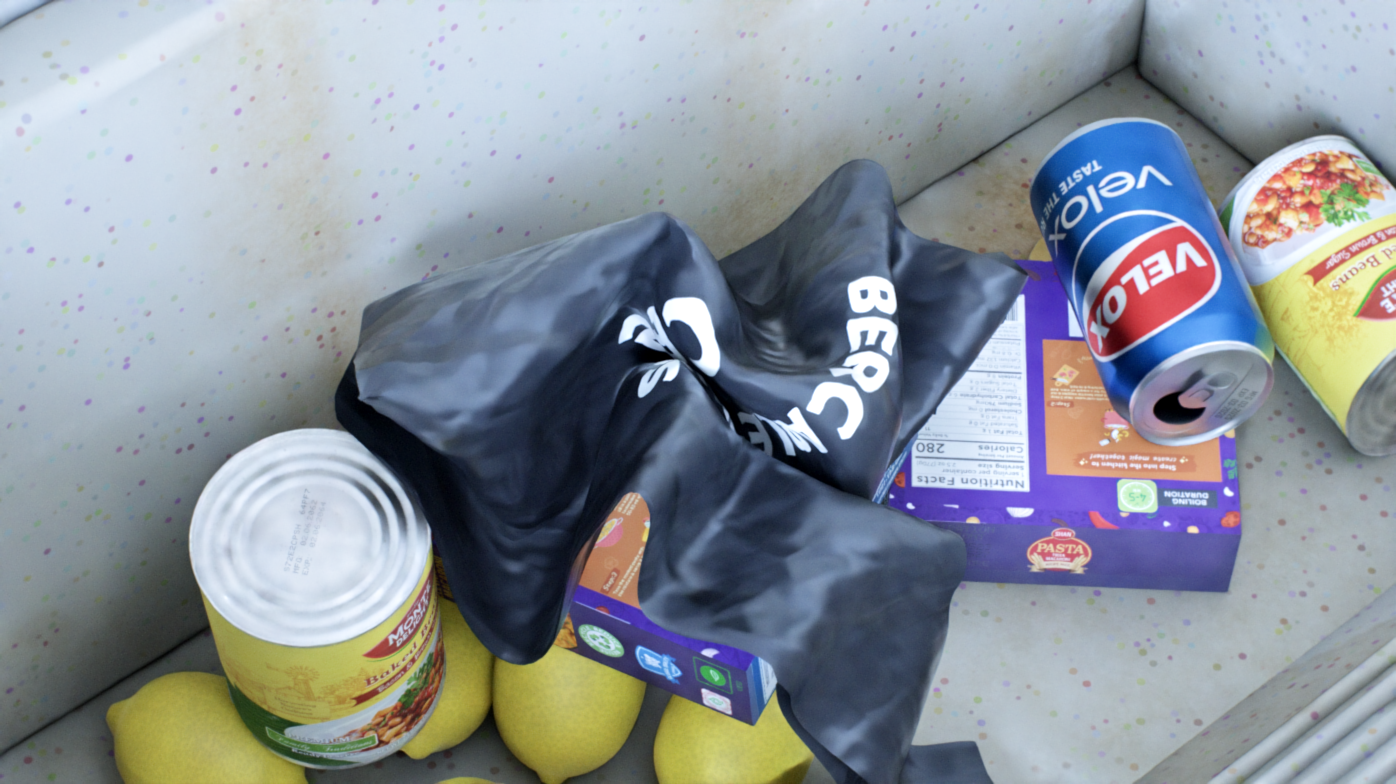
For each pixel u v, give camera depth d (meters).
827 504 0.895
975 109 1.174
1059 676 1.040
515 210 1.013
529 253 0.905
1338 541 1.078
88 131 0.849
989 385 1.079
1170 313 1.022
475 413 0.873
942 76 1.142
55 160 0.848
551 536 0.956
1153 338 1.021
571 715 0.979
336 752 0.955
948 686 1.038
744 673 0.923
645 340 0.957
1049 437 1.063
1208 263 1.037
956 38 1.131
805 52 1.069
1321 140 1.108
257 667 0.903
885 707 0.912
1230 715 1.024
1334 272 1.072
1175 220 1.048
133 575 1.000
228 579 0.890
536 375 0.882
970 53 1.144
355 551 0.897
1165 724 1.026
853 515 0.891
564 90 0.988
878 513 0.893
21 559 0.954
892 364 0.914
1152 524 1.037
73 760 1.019
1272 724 0.988
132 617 1.015
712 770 0.964
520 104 0.977
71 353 0.906
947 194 1.193
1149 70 1.224
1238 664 1.043
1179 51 1.199
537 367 0.881
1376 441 1.094
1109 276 1.044
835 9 1.064
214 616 0.896
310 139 0.918
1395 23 1.078
